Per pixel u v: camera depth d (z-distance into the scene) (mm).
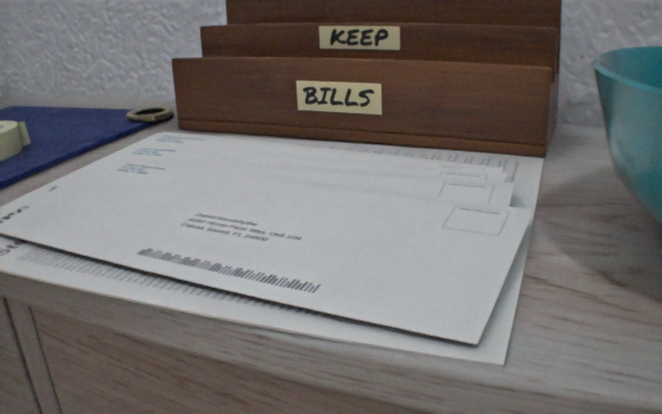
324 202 294
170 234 272
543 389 174
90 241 271
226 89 442
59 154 413
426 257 239
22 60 687
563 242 260
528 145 367
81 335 289
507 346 190
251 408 255
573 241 260
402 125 396
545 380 175
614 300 213
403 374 193
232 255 251
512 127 367
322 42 441
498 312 210
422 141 395
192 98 457
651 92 188
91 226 285
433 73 376
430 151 388
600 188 318
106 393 298
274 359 214
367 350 197
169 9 578
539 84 351
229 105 446
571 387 172
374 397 202
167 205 302
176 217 289
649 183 208
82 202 314
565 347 189
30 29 665
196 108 459
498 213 271
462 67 367
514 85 358
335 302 215
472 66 365
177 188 322
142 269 253
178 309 223
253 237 265
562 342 192
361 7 461
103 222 289
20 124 434
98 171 361
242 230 272
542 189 320
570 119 462
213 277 236
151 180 336
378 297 216
